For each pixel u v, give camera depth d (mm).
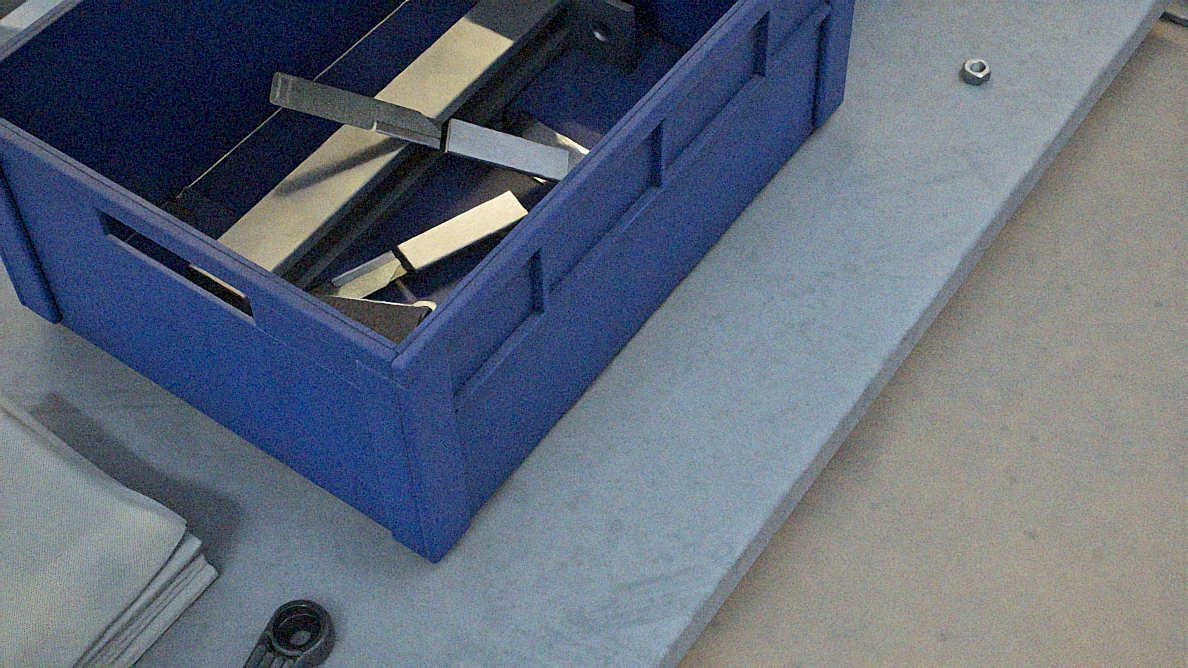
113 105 938
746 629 1039
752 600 1052
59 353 955
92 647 796
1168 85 1338
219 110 1016
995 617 1041
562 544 868
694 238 957
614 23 1050
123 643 821
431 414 767
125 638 819
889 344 947
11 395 936
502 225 977
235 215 1001
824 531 1083
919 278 977
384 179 1013
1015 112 1062
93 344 958
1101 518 1085
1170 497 1094
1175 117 1315
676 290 975
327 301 939
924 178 1028
